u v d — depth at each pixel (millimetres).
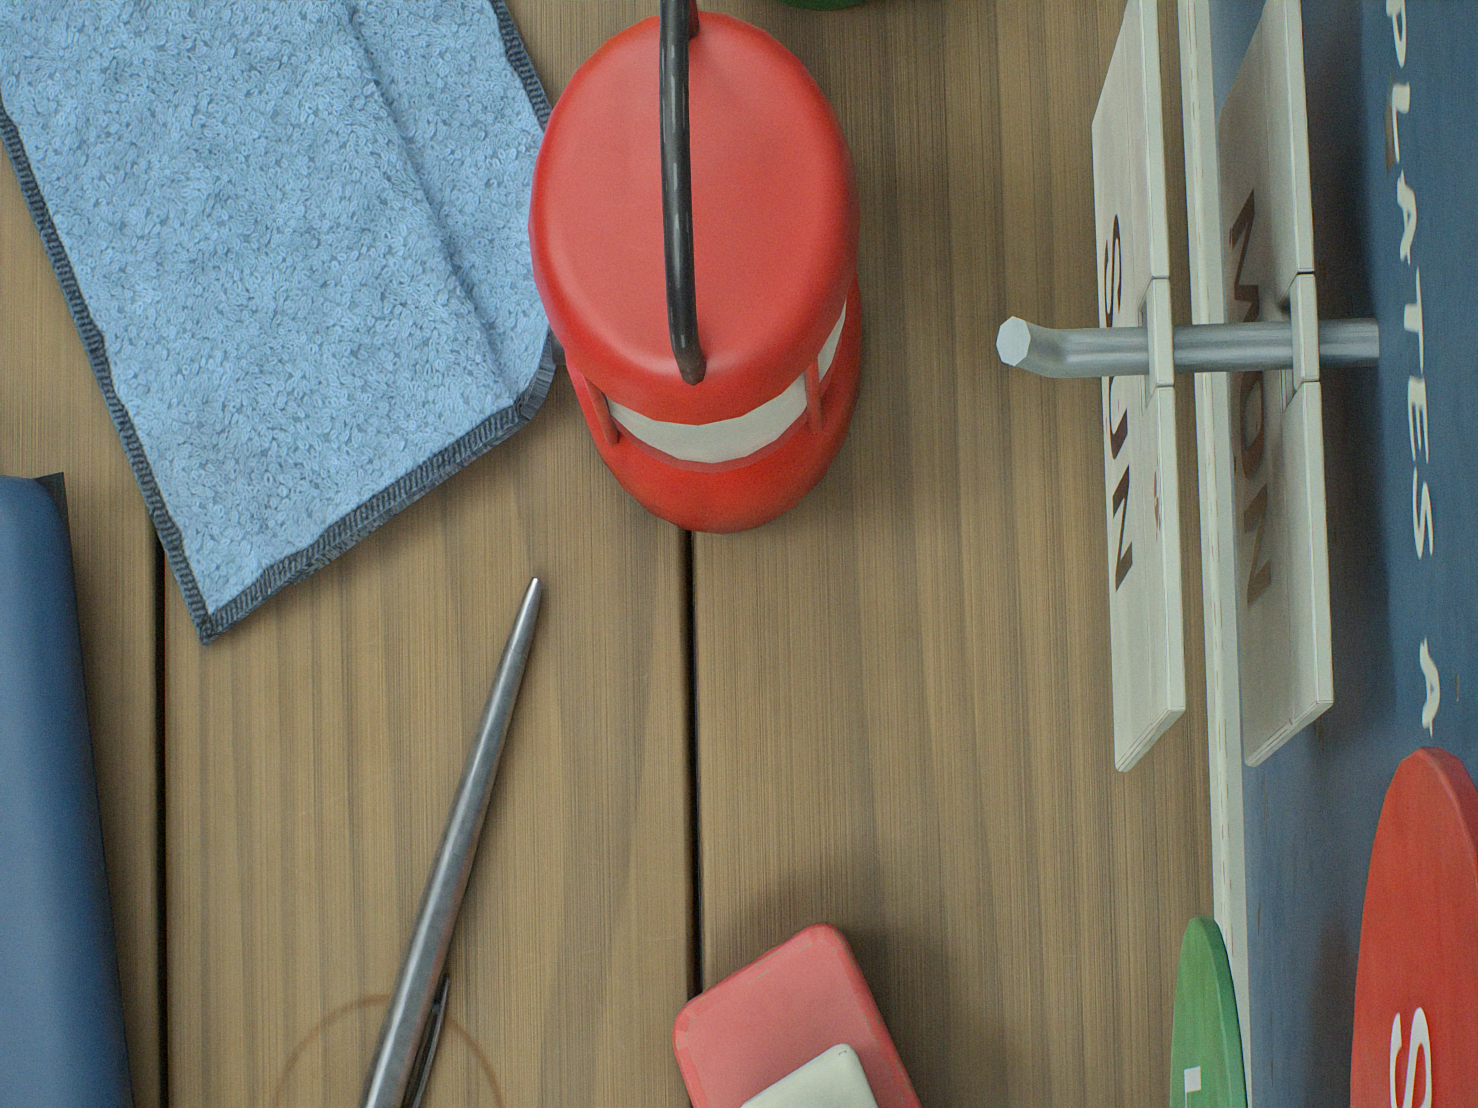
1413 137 452
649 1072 831
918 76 858
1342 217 520
